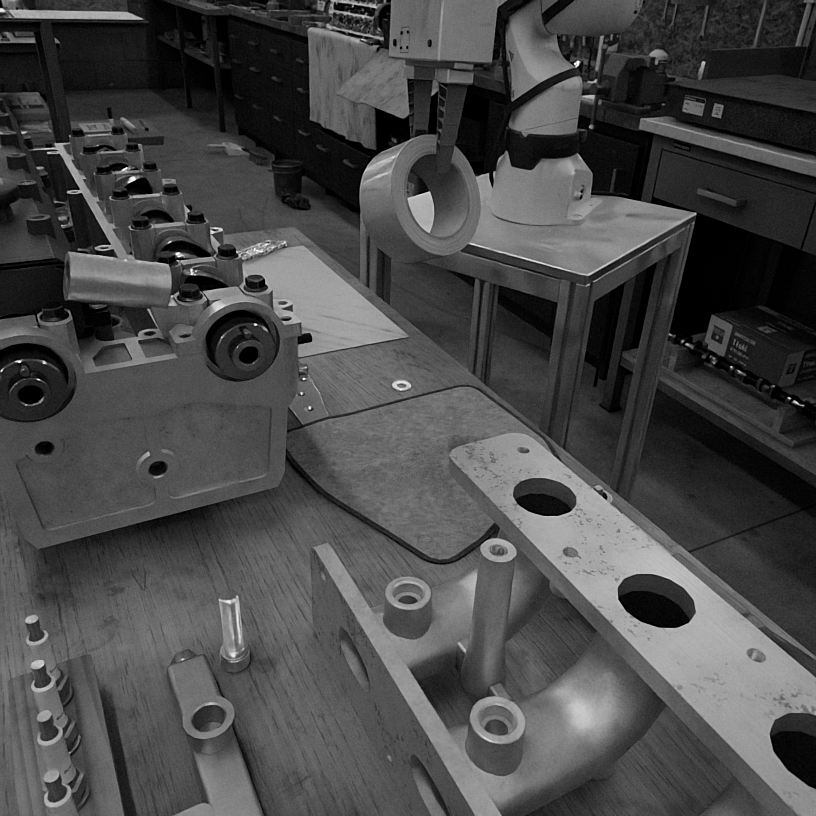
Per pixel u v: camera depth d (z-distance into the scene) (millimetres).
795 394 2212
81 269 464
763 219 1871
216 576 556
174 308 503
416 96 751
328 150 4282
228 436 538
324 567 459
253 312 526
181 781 420
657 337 1470
